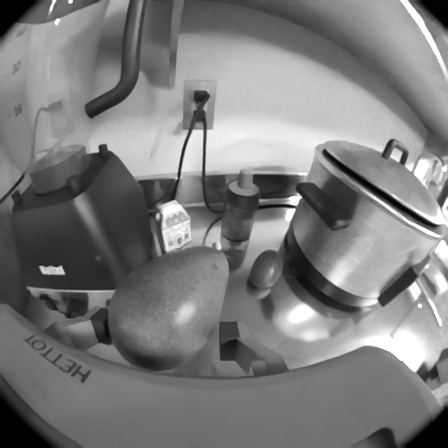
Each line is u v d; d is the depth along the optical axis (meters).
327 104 0.392
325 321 0.253
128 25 0.083
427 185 0.990
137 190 0.285
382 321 0.235
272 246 0.386
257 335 0.236
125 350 0.057
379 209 0.167
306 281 0.320
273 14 0.205
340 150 0.236
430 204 0.141
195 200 0.460
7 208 0.160
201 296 0.079
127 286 0.072
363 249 0.203
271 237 0.408
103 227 0.160
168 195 0.428
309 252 0.295
